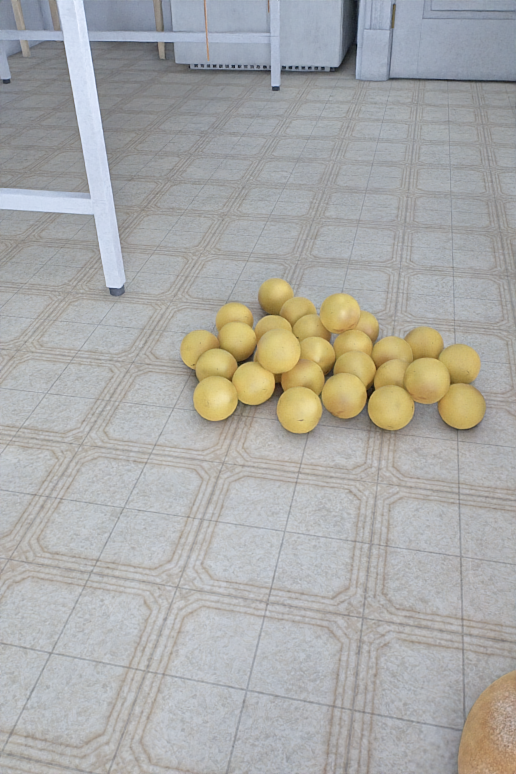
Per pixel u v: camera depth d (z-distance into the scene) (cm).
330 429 111.6
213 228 176.7
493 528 94.0
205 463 105.8
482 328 135.1
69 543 93.6
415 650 79.5
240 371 114.0
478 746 63.9
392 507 97.5
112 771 69.4
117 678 77.5
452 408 107.3
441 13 282.6
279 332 112.0
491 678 76.5
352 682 76.5
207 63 315.4
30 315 143.3
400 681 76.5
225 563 90.3
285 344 110.9
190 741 71.7
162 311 143.4
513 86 286.6
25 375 125.9
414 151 222.1
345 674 77.3
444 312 140.4
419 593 85.8
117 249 143.9
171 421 114.2
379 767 69.1
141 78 313.6
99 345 133.4
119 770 69.5
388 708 74.0
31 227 180.1
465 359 115.2
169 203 191.1
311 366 114.4
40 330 138.4
